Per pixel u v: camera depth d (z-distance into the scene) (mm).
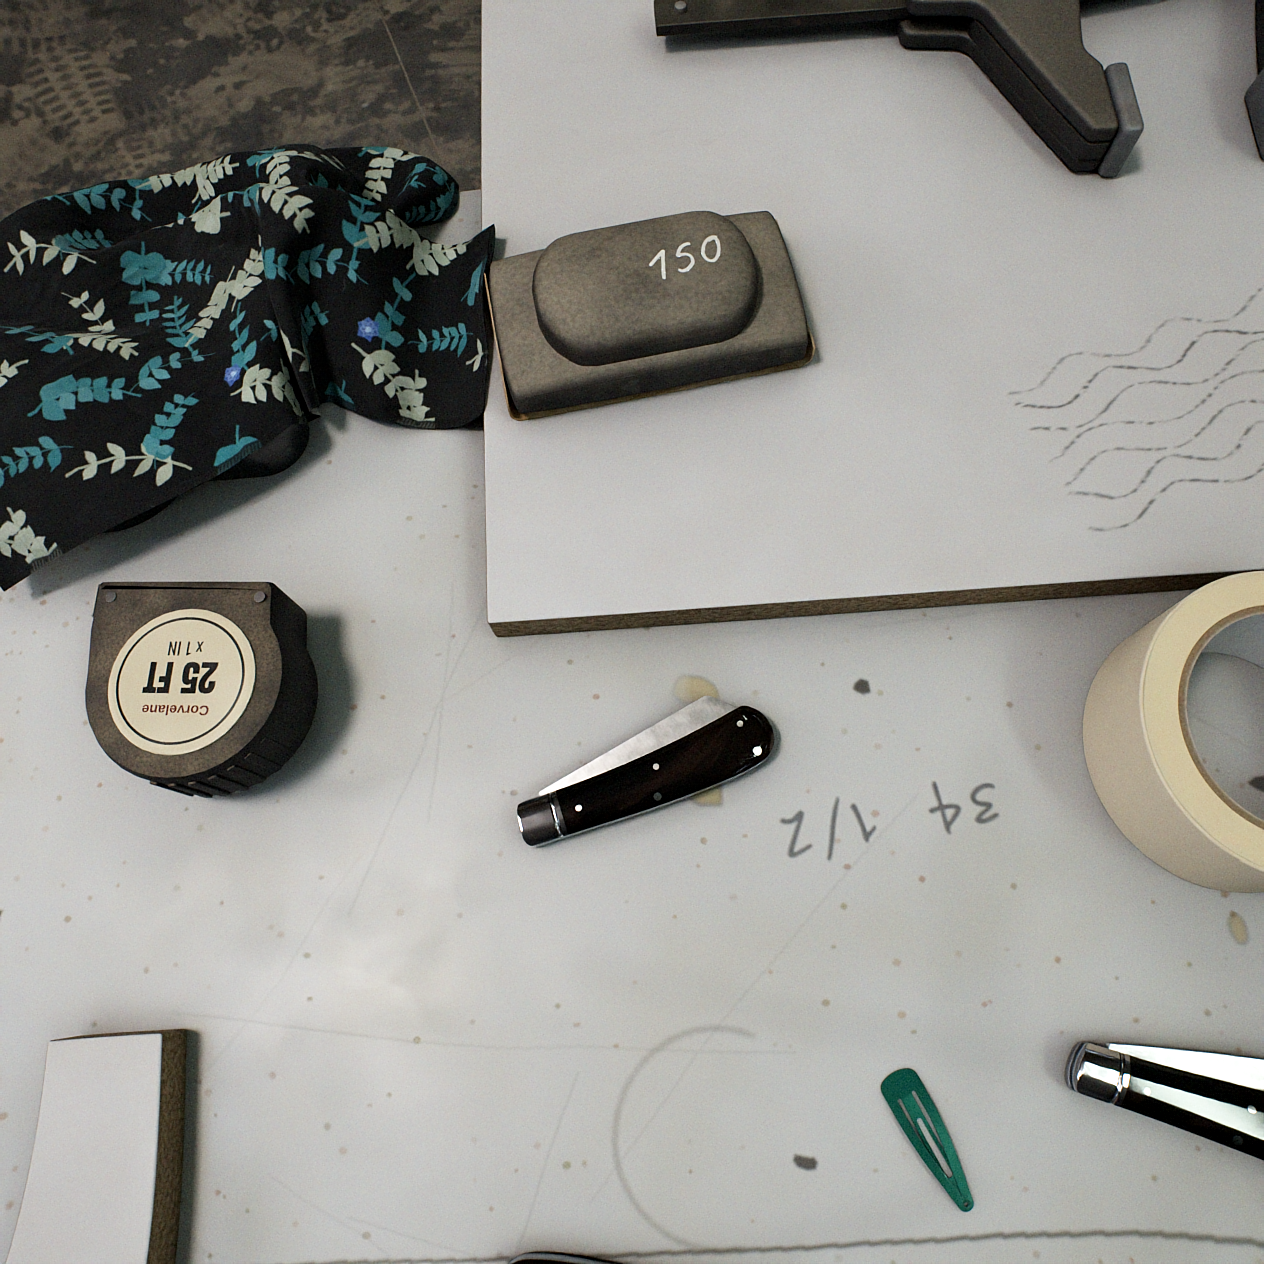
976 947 337
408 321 412
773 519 370
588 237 370
